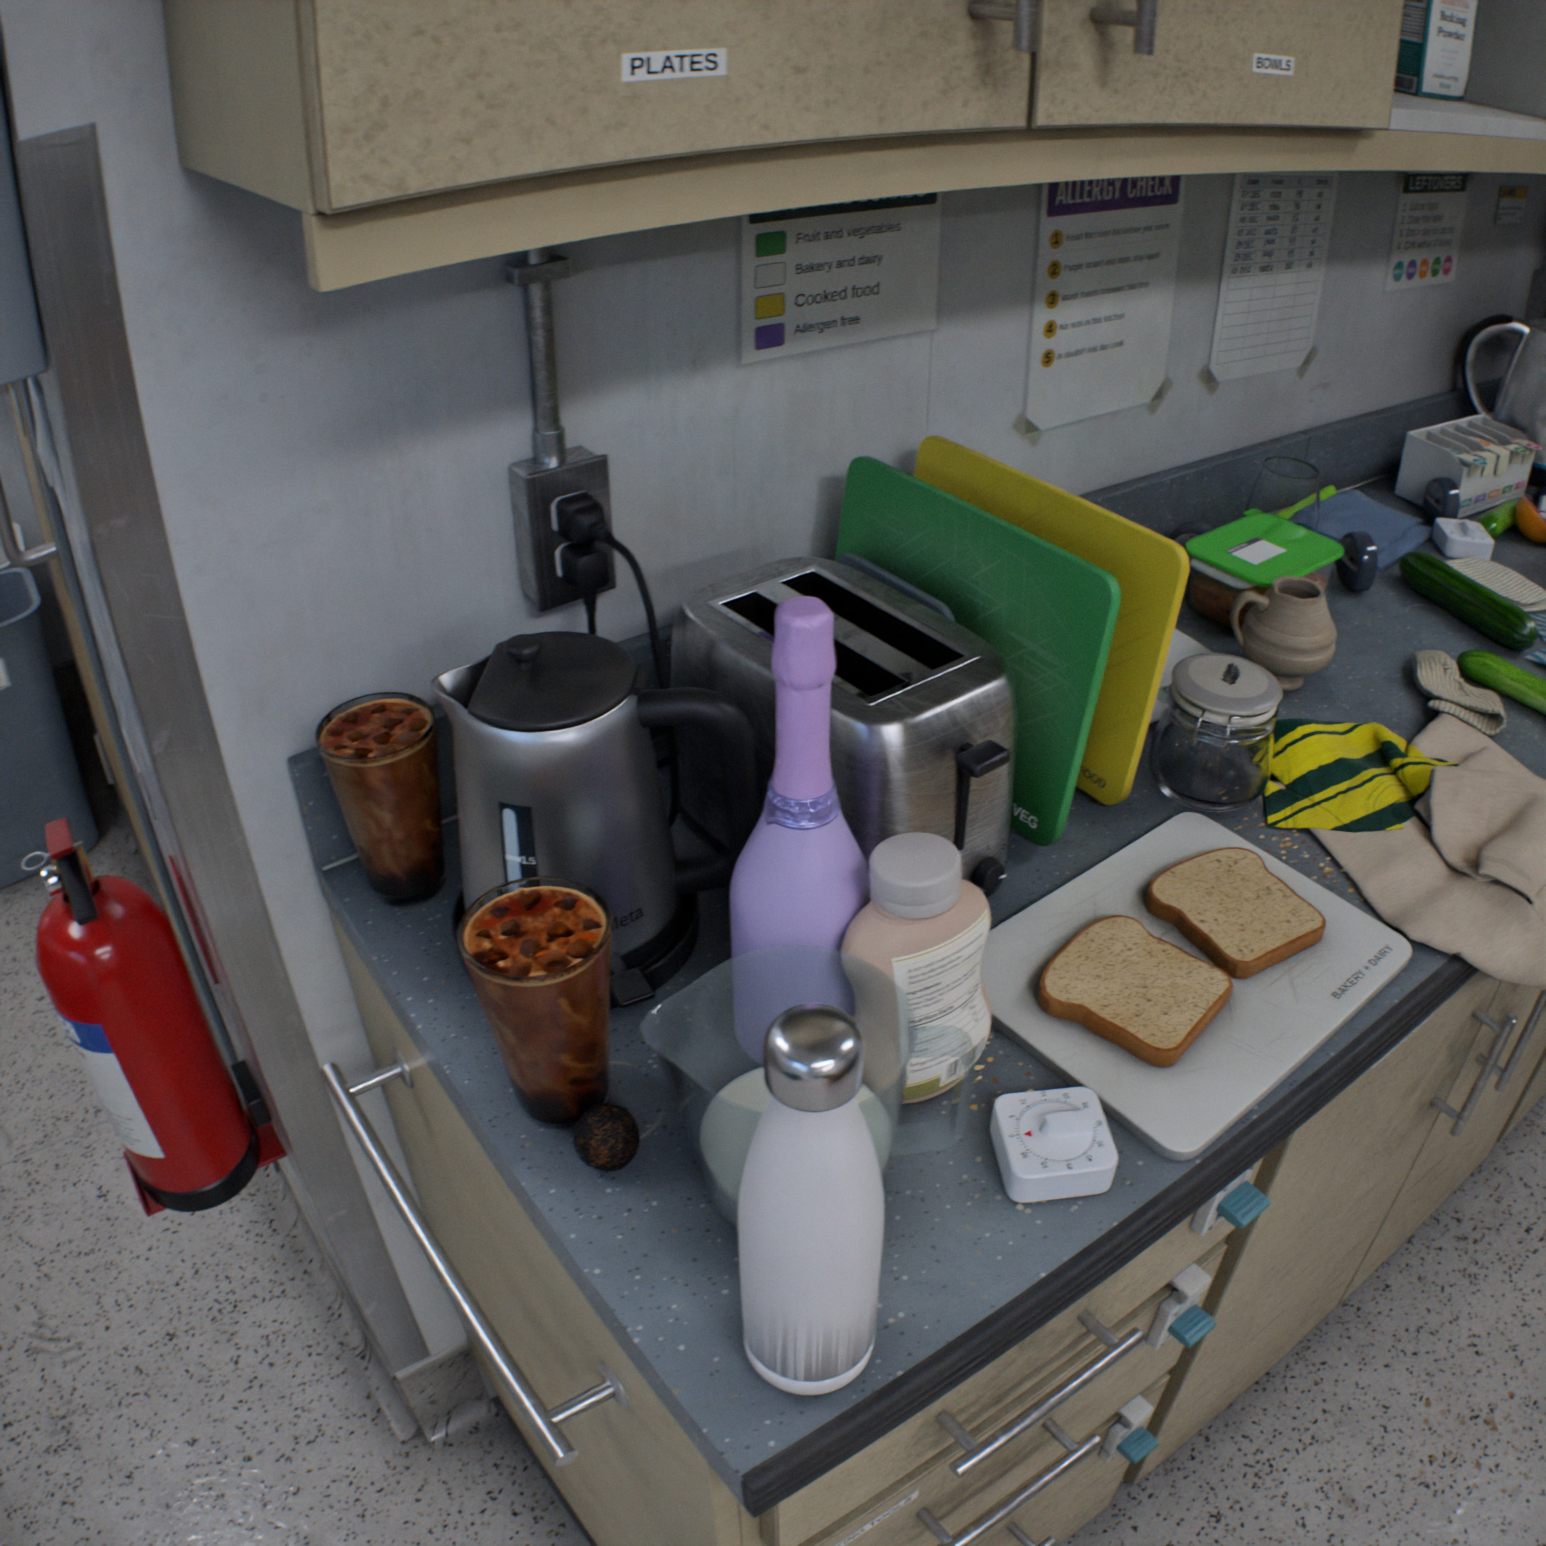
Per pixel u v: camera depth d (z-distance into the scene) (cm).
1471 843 103.2
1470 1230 174.9
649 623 92.7
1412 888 98.7
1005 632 99.9
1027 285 119.1
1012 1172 74.8
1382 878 99.5
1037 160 71.0
